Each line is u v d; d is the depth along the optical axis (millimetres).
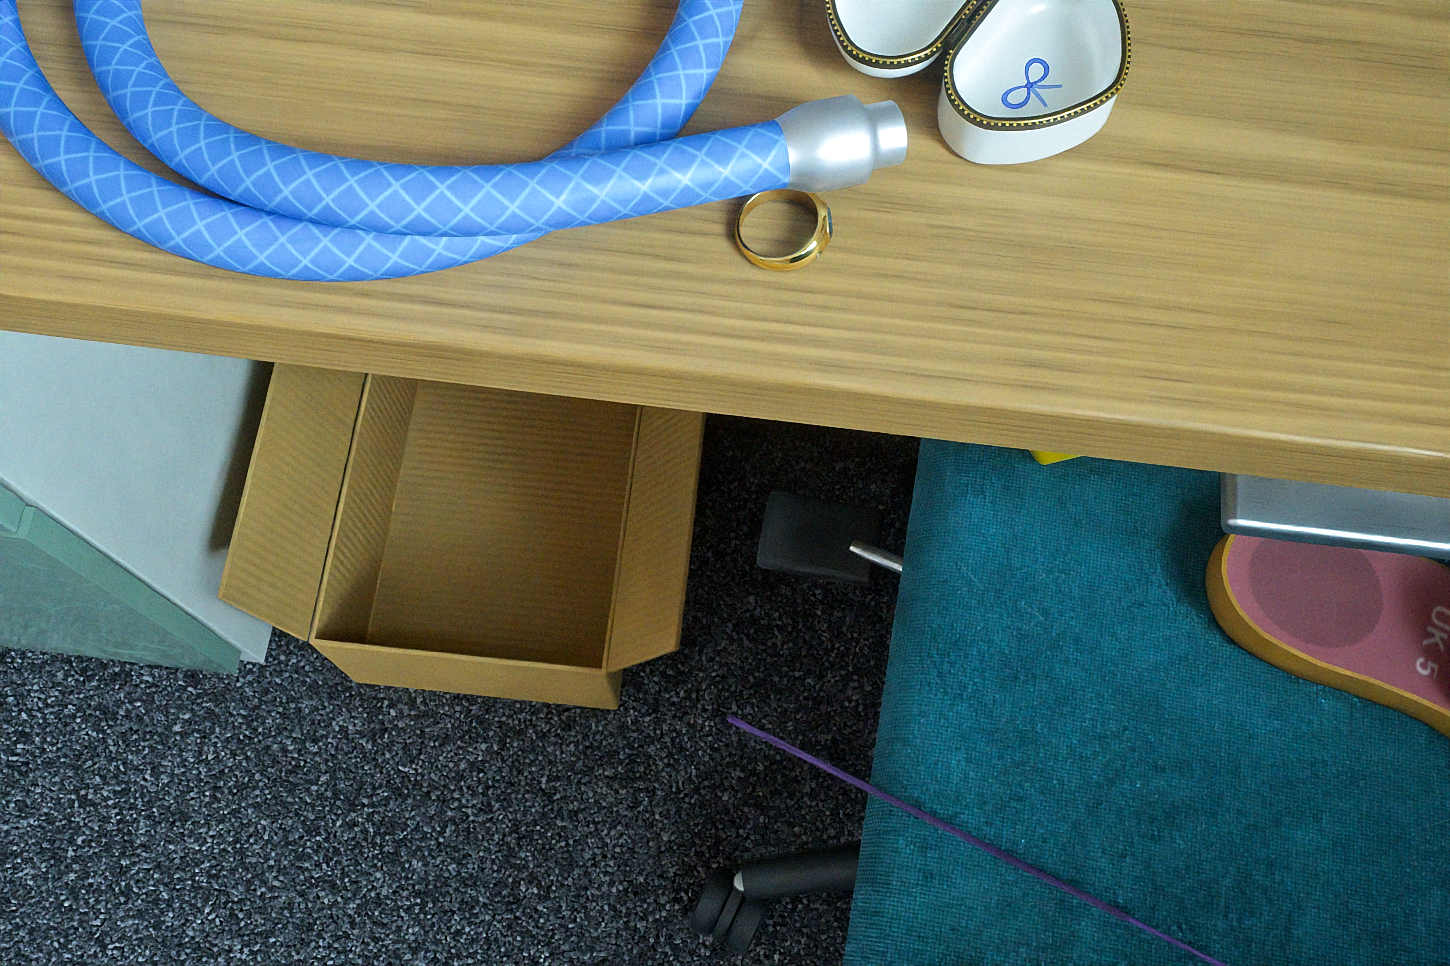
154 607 809
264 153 296
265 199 297
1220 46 345
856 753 1019
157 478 788
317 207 293
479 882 977
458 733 1016
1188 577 585
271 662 1034
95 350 699
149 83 312
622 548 934
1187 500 598
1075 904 535
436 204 290
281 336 320
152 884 976
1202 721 562
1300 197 329
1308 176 332
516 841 987
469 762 1008
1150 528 593
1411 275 322
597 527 1071
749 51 343
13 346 623
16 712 1019
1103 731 560
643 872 982
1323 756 558
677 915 971
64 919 968
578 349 312
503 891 975
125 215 308
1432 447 306
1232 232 326
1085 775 553
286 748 1010
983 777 553
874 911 542
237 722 1017
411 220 292
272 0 346
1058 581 583
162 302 315
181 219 305
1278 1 351
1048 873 539
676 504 867
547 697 1004
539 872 981
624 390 325
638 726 1021
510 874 983
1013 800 549
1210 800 550
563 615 1044
